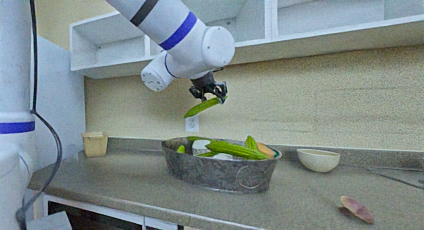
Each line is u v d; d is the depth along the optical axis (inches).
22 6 15.34
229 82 35.21
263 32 23.68
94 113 48.61
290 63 31.30
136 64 33.00
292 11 30.67
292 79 31.26
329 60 29.25
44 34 55.27
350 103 28.42
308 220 15.04
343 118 28.81
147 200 18.97
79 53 39.01
